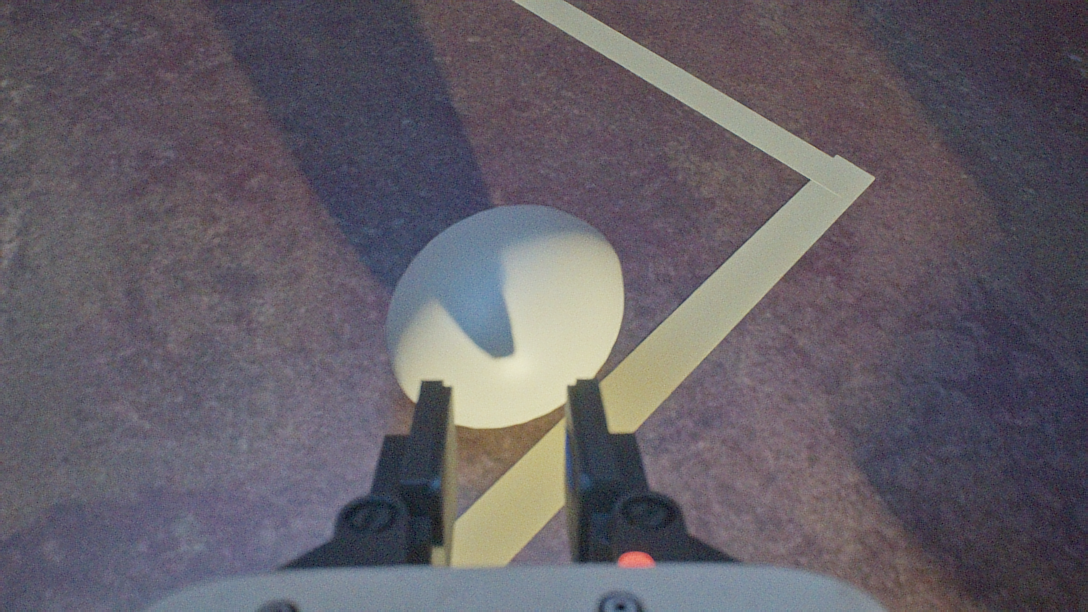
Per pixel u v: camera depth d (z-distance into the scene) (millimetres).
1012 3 443
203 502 232
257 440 245
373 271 287
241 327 268
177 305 270
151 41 349
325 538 229
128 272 276
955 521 253
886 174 347
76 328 261
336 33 365
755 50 391
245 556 224
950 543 248
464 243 221
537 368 216
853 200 335
